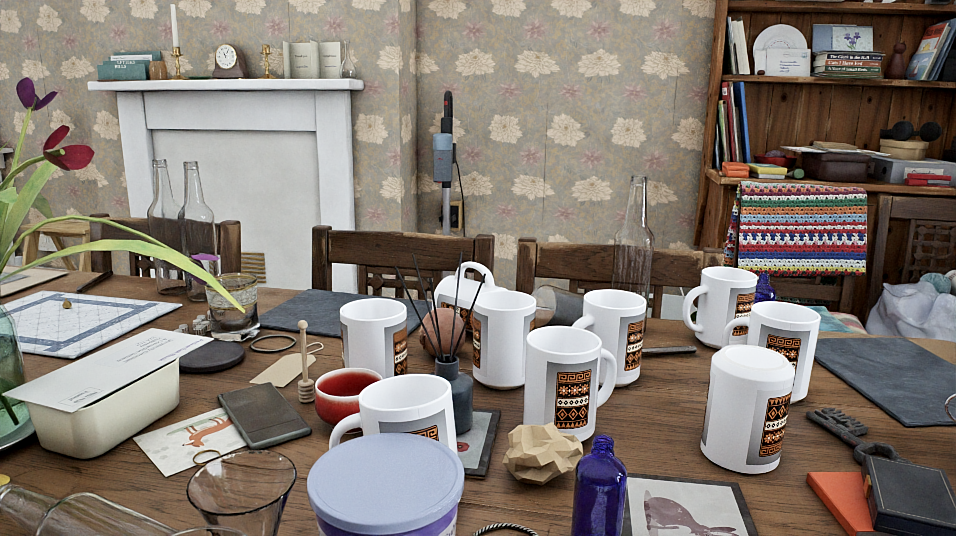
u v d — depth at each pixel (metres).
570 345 0.741
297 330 1.026
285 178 2.664
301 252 2.740
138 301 1.153
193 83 2.491
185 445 0.682
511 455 0.610
